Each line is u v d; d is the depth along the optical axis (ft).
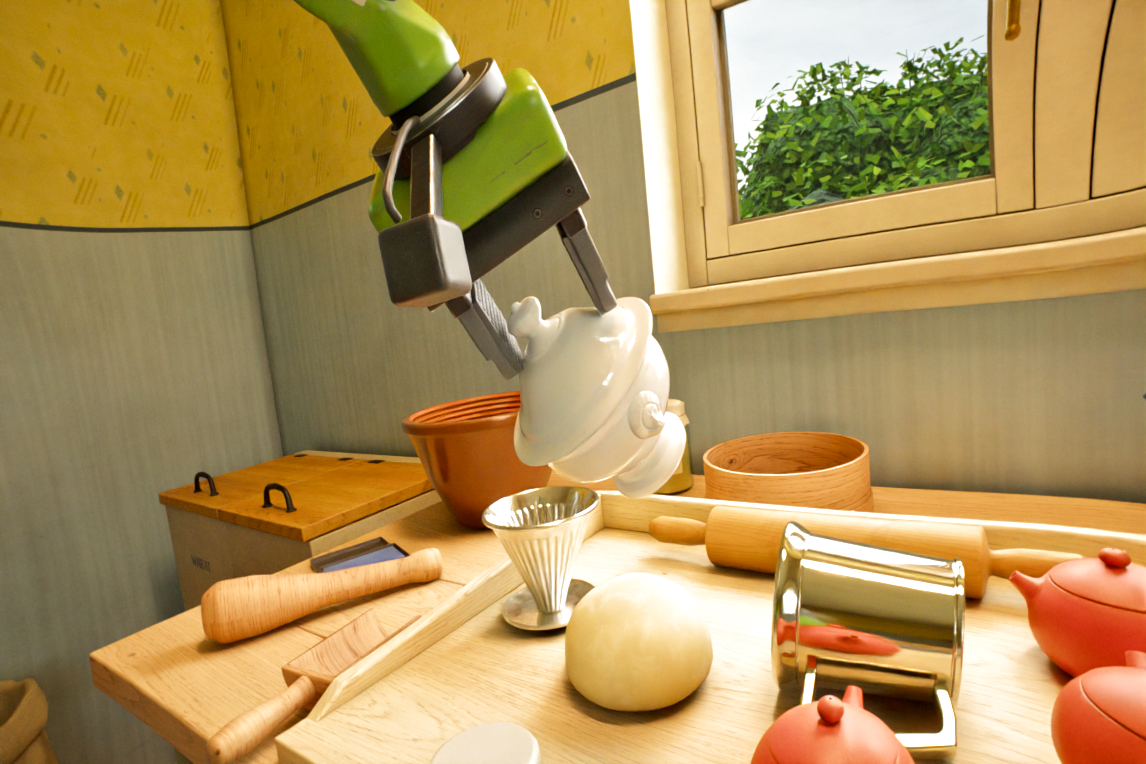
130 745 5.544
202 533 4.770
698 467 3.715
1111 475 2.550
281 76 5.727
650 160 3.693
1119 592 1.351
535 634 1.985
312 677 1.815
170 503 5.002
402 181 0.945
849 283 2.975
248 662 2.188
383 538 3.214
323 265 5.738
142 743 5.608
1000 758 1.234
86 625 5.297
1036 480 2.700
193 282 6.014
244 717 1.637
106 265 5.428
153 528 5.693
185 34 5.961
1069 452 2.614
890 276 2.862
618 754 1.414
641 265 3.744
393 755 1.507
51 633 5.147
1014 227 2.959
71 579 5.221
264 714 1.673
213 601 2.266
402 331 5.194
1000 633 1.624
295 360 6.280
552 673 1.764
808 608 1.399
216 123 6.185
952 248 3.136
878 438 3.088
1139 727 1.030
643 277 3.748
